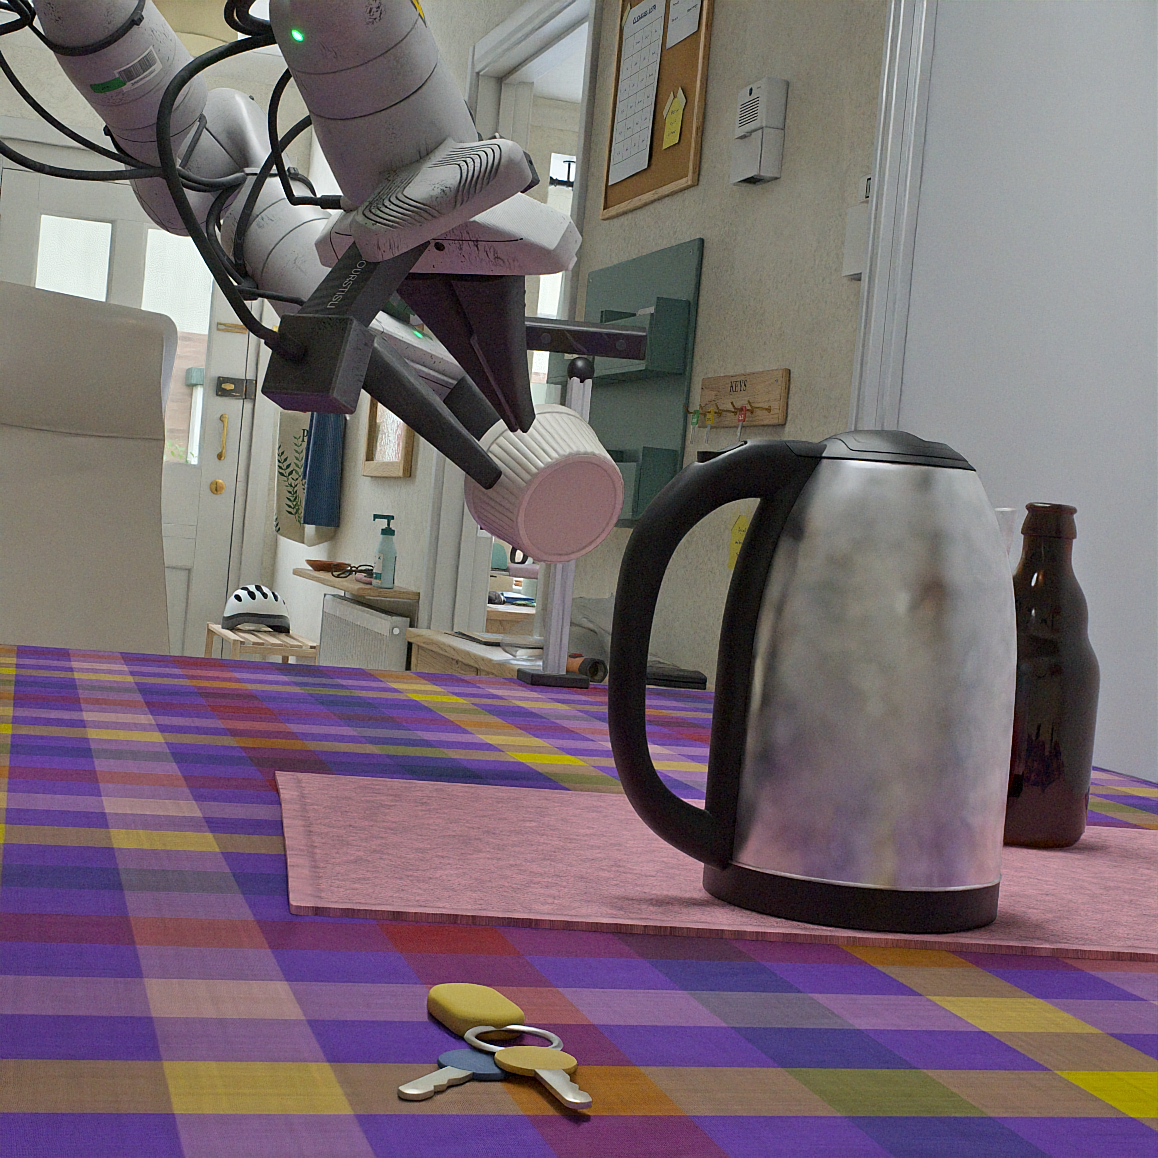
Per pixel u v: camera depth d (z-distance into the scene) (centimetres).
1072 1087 61.0
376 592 451.1
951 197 195.6
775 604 83.1
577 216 353.4
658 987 69.3
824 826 81.2
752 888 82.9
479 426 125.1
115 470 309.2
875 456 83.2
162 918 73.2
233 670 178.1
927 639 81.0
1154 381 157.4
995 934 82.9
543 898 81.8
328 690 167.3
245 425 665.1
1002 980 75.7
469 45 451.2
